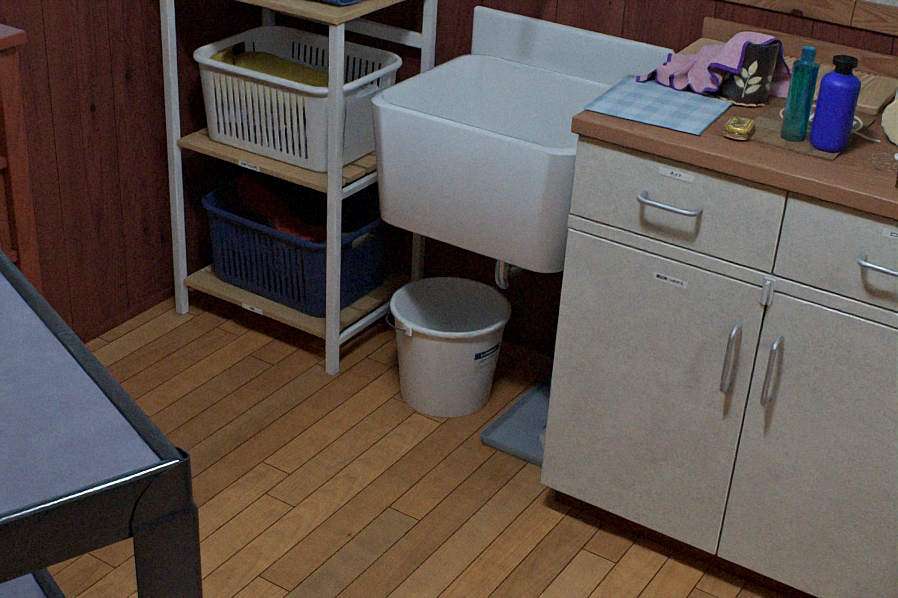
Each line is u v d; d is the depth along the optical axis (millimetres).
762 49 2226
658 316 2266
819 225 2035
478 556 2483
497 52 2872
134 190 3085
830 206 2013
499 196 2514
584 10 2741
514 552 2497
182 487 941
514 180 2476
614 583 2431
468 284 2976
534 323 3138
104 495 905
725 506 2349
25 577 1388
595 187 2235
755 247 2111
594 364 2383
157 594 968
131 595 2338
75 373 1041
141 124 3036
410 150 2587
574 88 2778
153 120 3066
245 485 2642
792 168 2036
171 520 945
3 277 1178
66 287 2990
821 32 2481
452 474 2709
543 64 2819
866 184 1993
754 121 2201
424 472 2711
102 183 2986
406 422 2871
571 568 2464
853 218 2000
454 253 3191
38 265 2246
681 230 2175
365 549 2484
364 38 3089
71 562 2409
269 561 2439
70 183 2900
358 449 2772
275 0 2687
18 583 1379
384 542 2505
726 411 2264
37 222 2851
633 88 2322
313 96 2778
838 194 1986
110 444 958
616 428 2412
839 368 2111
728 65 2246
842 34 2460
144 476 920
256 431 2812
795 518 2270
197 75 3149
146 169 3098
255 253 3161
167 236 3238
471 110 2924
